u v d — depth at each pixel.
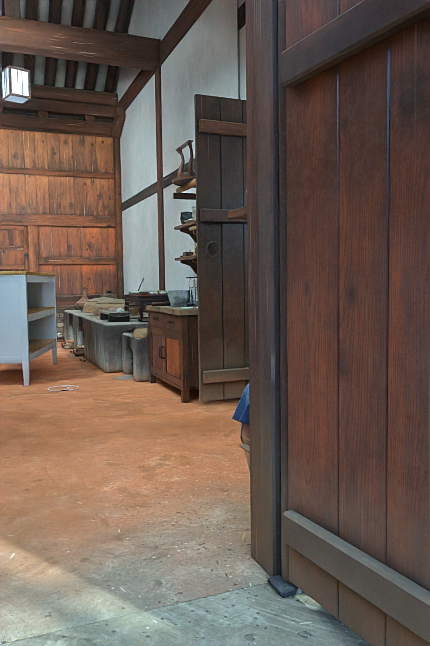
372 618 1.187
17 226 7.596
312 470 1.348
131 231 7.501
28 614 1.379
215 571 1.571
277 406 1.490
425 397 1.034
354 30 1.105
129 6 6.895
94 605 1.413
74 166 7.843
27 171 7.592
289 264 1.394
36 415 3.470
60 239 7.833
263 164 1.480
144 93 6.642
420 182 1.022
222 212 3.604
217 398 3.706
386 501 1.139
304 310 1.348
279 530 1.514
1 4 6.651
